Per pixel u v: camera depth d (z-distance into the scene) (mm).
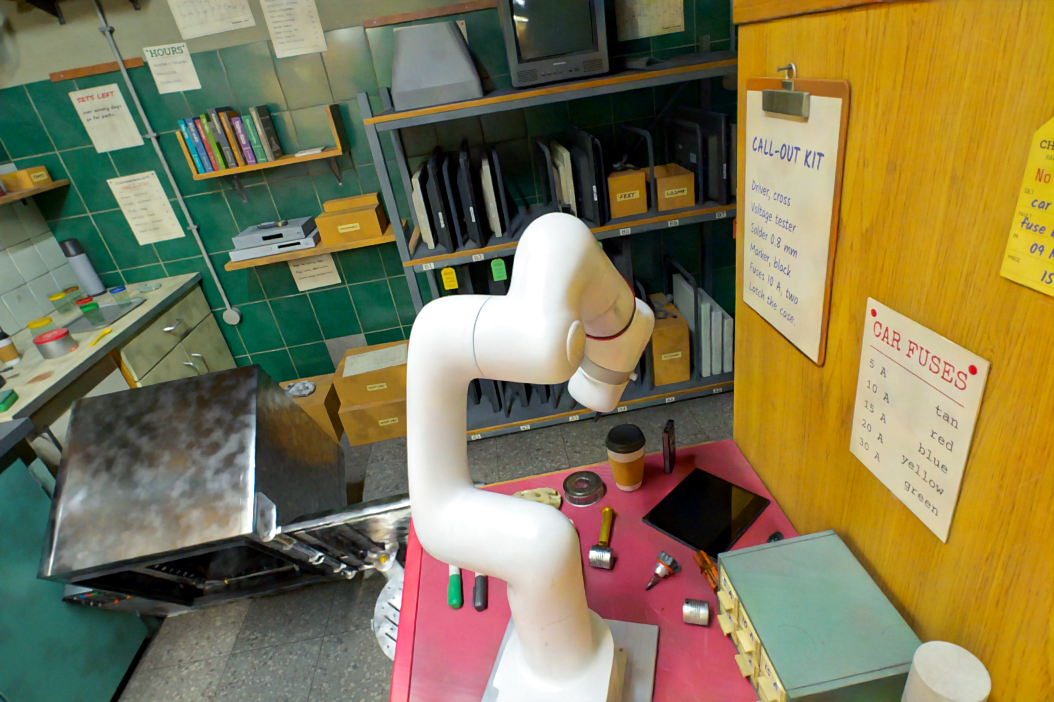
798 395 755
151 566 1663
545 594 527
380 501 1432
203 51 2272
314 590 1969
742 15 697
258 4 2222
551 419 2602
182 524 1381
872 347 569
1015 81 365
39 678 1433
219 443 1484
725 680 658
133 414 1532
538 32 1988
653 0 2387
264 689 1660
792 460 810
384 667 1671
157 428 1510
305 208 2604
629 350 715
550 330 480
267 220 2607
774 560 670
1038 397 393
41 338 1899
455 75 2010
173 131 2391
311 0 2236
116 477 1445
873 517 628
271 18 2246
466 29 2353
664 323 2581
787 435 811
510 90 2176
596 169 2099
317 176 2547
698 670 674
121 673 1705
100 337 2016
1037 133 355
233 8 2215
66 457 1476
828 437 696
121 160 2415
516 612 561
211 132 2257
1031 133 361
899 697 556
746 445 982
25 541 1475
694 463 1001
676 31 2453
